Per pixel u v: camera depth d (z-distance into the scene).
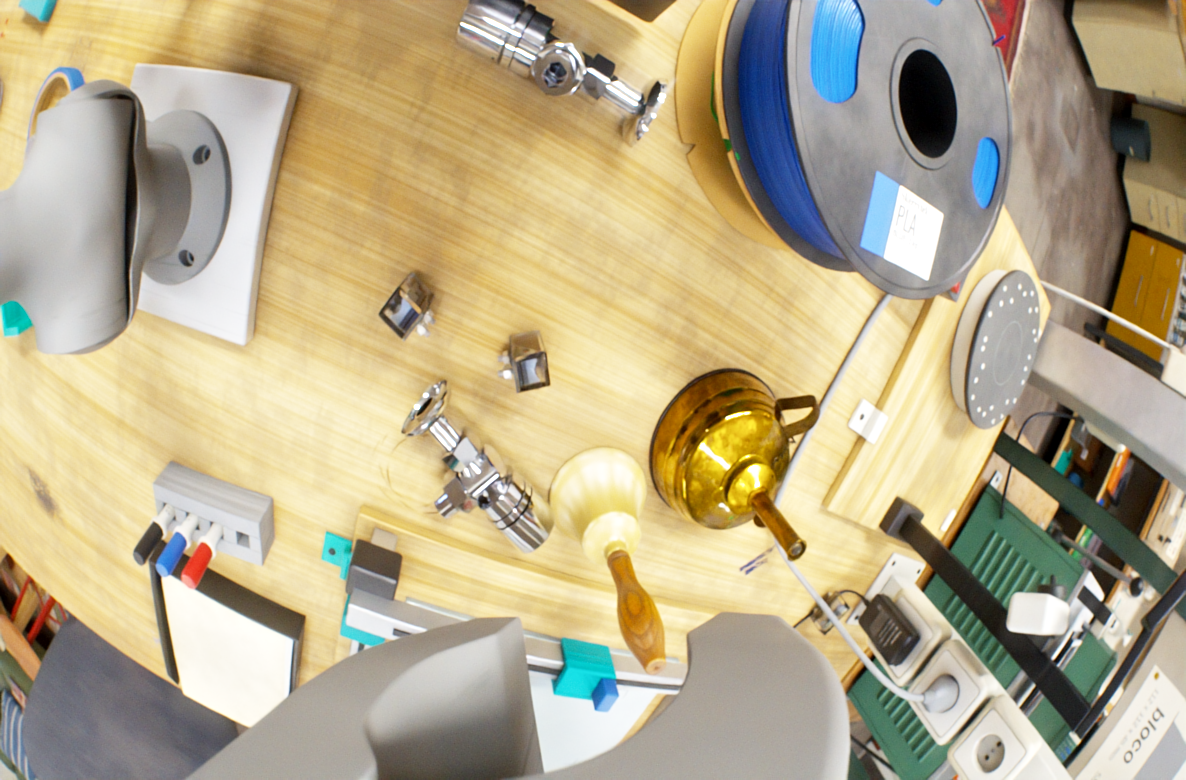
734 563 0.451
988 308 0.365
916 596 0.469
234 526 0.273
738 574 0.459
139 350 0.234
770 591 0.484
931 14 0.167
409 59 0.233
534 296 0.310
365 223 0.263
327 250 0.262
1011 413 1.757
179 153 0.175
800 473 0.429
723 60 0.217
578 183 0.290
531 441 0.348
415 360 0.304
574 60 0.217
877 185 0.197
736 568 0.454
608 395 0.350
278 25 0.195
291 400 0.288
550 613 0.400
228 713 0.359
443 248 0.283
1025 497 0.733
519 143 0.271
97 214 0.107
